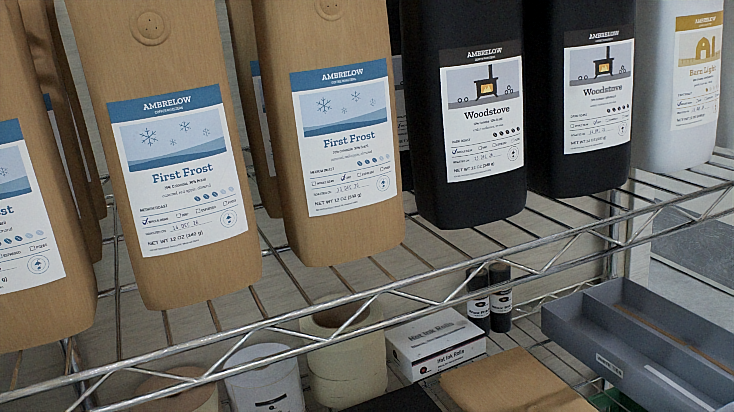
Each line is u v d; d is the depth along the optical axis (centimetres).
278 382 75.0
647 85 49.1
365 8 36.2
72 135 42.3
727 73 53.1
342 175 38.3
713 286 200.1
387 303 92.1
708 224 195.0
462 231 93.7
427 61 39.5
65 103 42.0
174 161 34.0
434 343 86.0
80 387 74.0
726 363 79.8
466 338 86.4
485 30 39.3
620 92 45.3
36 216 32.0
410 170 52.3
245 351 81.8
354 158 38.3
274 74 36.0
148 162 33.5
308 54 35.5
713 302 190.8
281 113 36.6
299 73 35.6
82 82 66.8
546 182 47.7
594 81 44.1
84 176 44.9
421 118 42.0
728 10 51.6
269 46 35.8
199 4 32.7
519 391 78.0
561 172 46.5
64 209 33.6
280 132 37.6
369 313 80.3
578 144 45.5
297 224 39.2
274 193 48.8
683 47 46.9
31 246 32.2
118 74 31.7
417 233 90.5
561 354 111.1
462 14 38.5
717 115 51.3
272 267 82.8
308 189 38.1
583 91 44.1
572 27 42.5
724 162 184.2
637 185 104.1
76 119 50.9
